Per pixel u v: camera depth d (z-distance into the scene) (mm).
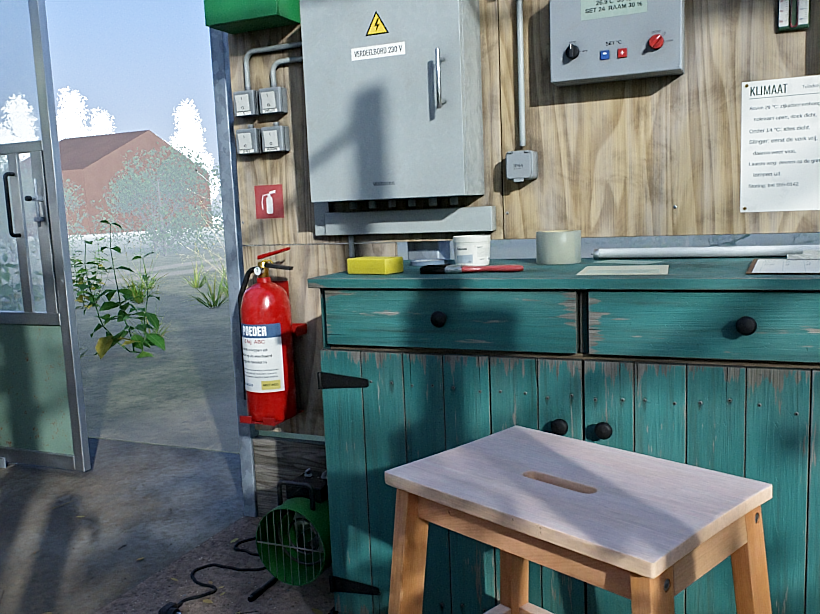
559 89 1934
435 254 2192
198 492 2875
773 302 1342
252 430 2583
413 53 1905
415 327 1623
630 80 1863
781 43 1725
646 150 1871
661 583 888
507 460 1208
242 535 2471
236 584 2145
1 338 3196
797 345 1336
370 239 2202
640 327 1438
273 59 2248
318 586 2112
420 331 1620
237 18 2136
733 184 1804
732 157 1797
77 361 3049
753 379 1371
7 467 3273
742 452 1395
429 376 1625
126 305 5890
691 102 1816
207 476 3047
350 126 2001
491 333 1557
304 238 2288
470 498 1059
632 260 1790
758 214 1791
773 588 1405
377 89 1956
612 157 1905
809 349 1329
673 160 1849
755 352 1364
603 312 1462
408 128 1937
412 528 1187
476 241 1816
